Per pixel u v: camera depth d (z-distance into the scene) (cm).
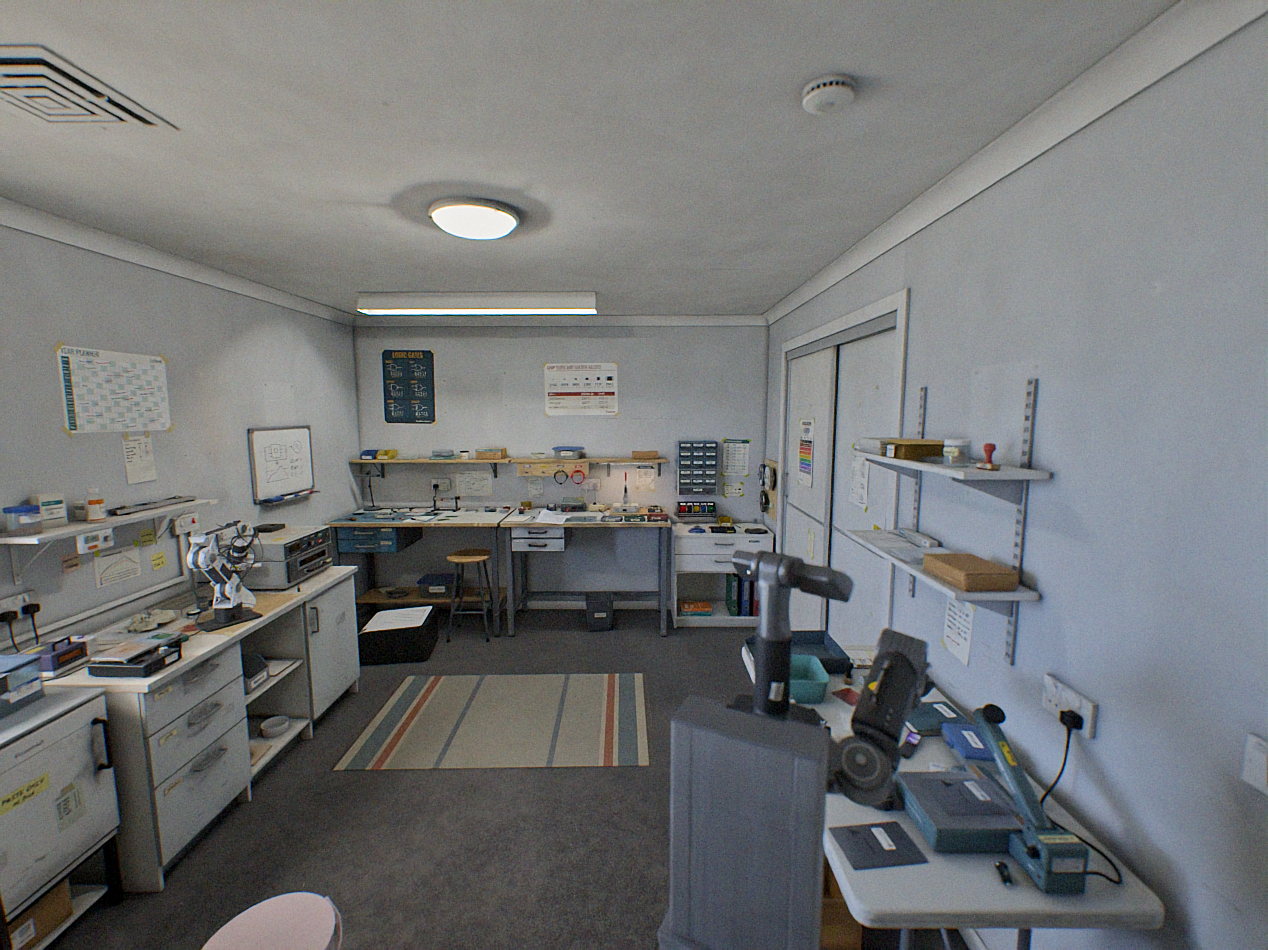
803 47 112.6
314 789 246.8
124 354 245.1
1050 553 141.2
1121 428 120.5
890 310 226.2
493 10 102.0
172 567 270.4
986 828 118.4
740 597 434.4
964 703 178.3
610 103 133.1
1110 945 123.4
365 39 109.9
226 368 306.1
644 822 226.8
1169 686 109.7
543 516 409.4
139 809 190.8
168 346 268.2
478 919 183.9
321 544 310.1
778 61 117.1
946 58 116.2
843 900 165.7
